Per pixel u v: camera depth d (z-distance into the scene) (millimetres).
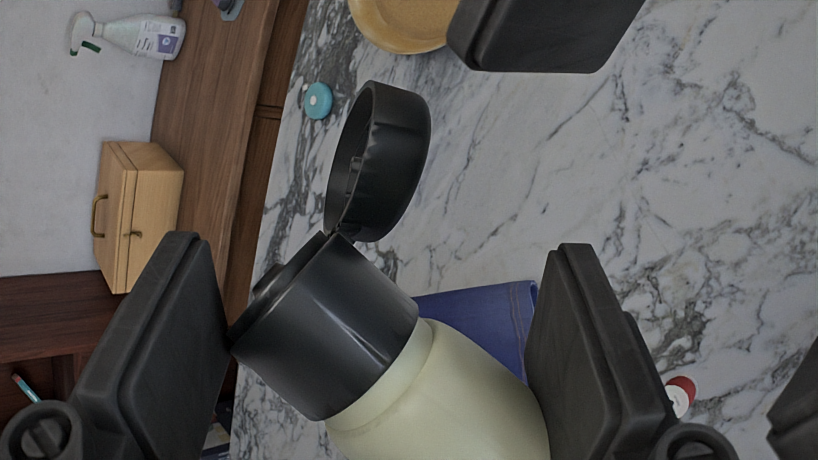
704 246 365
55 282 1021
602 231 423
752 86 332
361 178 92
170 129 1027
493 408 83
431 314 525
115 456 58
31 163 939
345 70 632
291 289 80
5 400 1036
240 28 819
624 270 411
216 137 879
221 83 864
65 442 54
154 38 935
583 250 88
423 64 547
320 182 672
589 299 78
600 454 66
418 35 541
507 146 482
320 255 85
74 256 1089
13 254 972
